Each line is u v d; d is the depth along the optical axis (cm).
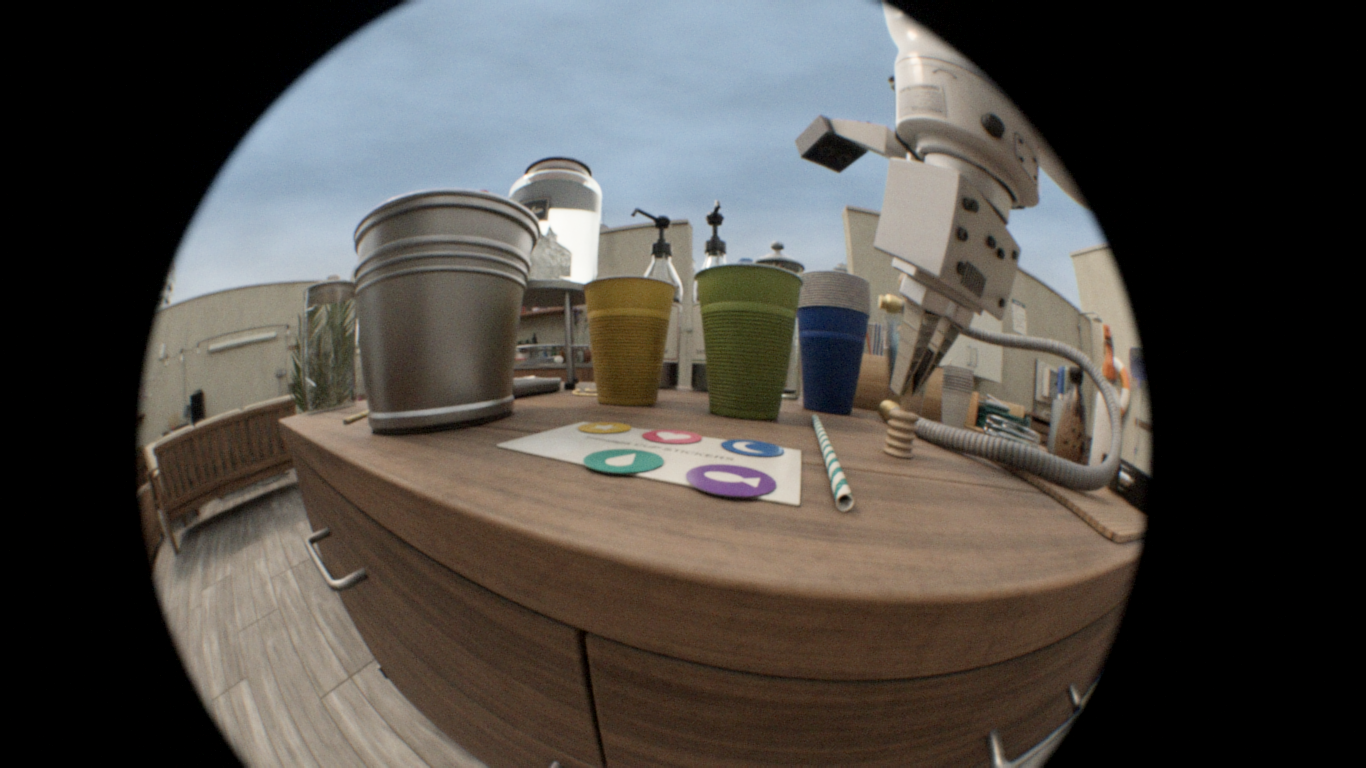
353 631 64.5
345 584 17.2
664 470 11.7
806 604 5.3
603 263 236.3
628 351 28.1
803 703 7.4
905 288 10.4
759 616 5.7
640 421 22.1
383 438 16.2
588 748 13.1
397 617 18.8
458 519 8.4
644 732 10.5
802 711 7.5
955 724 5.0
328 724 28.3
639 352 28.4
